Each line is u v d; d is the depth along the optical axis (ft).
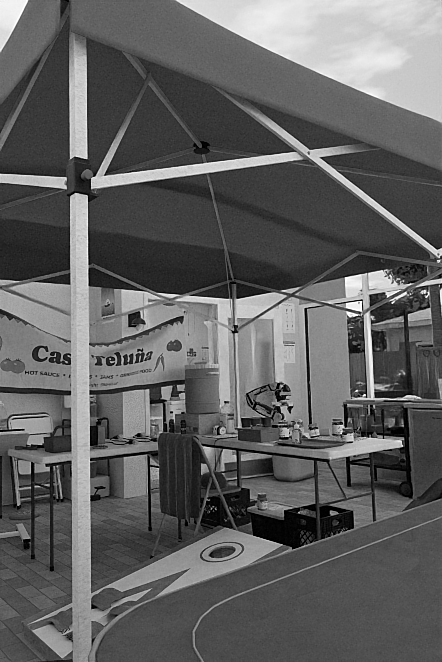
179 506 11.820
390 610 1.992
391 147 6.399
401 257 13.063
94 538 14.107
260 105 7.395
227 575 2.403
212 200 13.268
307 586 2.242
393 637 1.797
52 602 10.091
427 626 1.860
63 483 19.110
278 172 11.590
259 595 2.178
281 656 1.714
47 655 7.953
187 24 4.682
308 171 11.277
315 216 13.021
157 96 7.730
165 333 15.804
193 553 10.102
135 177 4.466
